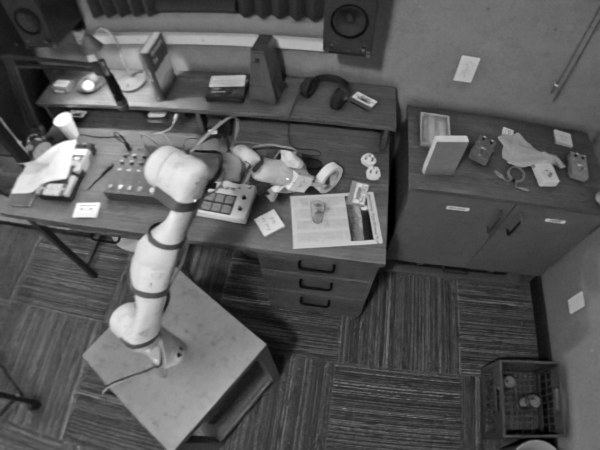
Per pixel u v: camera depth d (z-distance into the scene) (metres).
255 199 1.351
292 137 1.504
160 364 0.996
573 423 1.377
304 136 1.506
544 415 1.590
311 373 1.741
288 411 1.652
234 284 1.973
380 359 1.772
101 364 1.101
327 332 1.843
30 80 1.469
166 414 1.031
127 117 1.579
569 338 1.538
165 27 1.357
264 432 1.604
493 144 1.364
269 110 1.379
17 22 1.108
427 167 1.293
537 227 1.403
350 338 1.826
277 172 1.081
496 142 1.369
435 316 1.878
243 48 1.408
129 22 1.347
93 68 1.136
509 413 1.621
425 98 1.493
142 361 1.110
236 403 1.534
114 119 1.575
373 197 1.354
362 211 1.323
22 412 1.599
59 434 1.560
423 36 1.261
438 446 1.562
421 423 1.617
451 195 1.309
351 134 1.512
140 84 1.447
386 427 1.612
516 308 1.890
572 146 1.405
